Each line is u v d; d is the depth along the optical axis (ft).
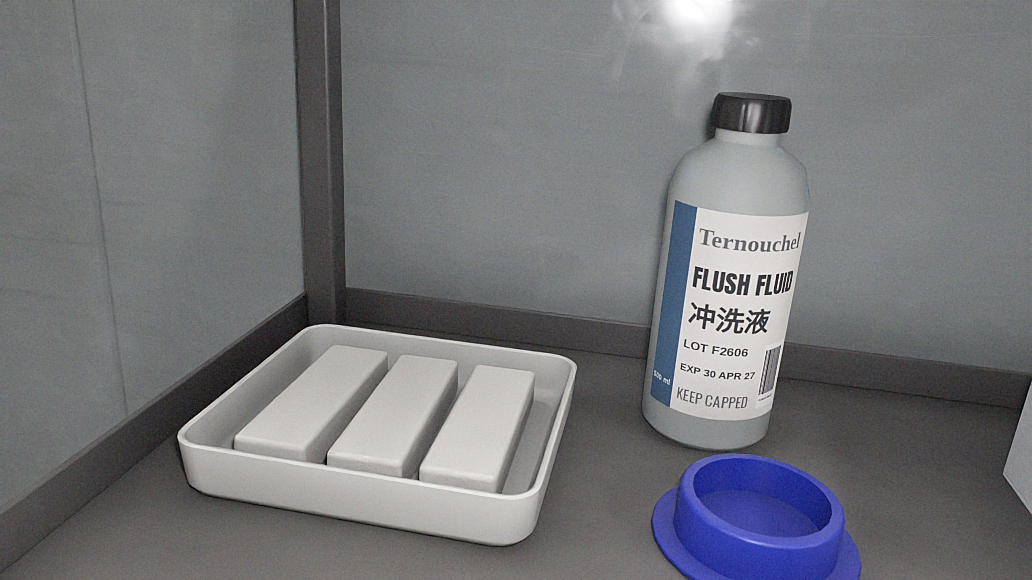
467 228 1.842
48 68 1.918
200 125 1.889
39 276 2.129
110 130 1.941
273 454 1.175
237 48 1.807
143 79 1.879
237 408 1.309
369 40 1.741
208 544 1.072
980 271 1.649
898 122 1.585
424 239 1.872
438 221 1.850
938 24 1.515
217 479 1.141
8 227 2.096
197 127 1.892
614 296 1.826
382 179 1.843
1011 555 1.154
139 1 1.816
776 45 1.583
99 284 2.099
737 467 1.224
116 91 1.903
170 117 1.897
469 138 1.770
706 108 1.649
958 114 1.559
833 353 1.654
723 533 1.044
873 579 1.085
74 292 2.124
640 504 1.220
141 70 1.872
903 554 1.141
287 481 1.115
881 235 1.664
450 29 1.699
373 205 1.869
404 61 1.741
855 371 1.658
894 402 1.614
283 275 1.980
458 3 1.678
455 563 1.065
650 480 1.286
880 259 1.681
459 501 1.067
